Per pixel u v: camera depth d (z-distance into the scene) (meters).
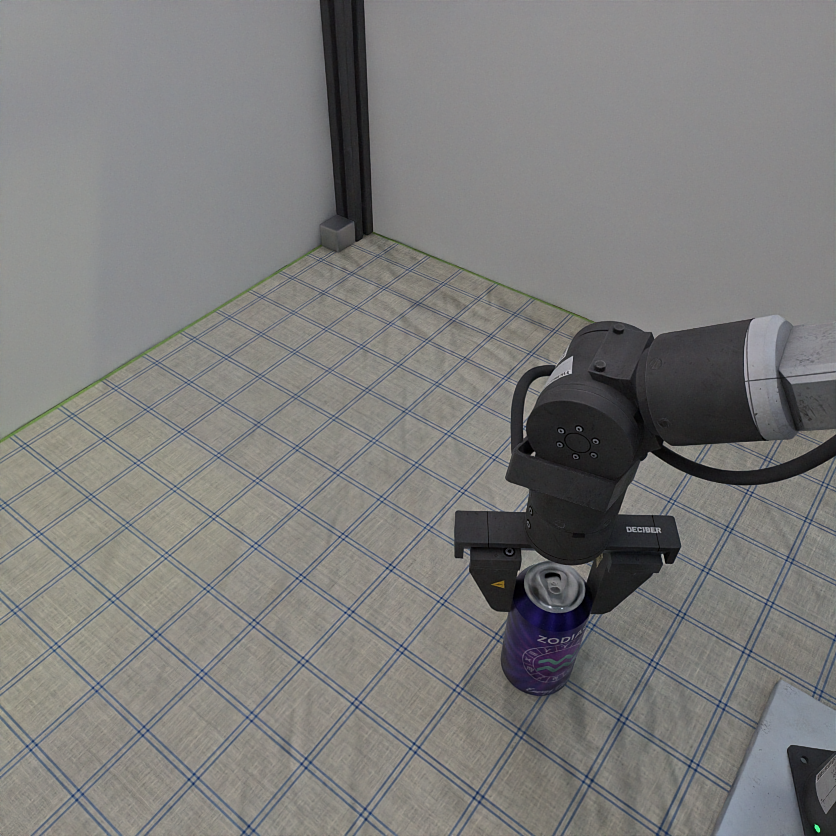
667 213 0.823
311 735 0.576
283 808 0.538
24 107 0.677
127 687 0.603
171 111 0.802
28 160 0.700
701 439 0.352
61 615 0.651
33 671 0.613
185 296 0.933
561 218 0.912
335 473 0.774
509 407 0.850
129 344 0.893
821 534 0.722
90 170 0.756
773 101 0.695
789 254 0.766
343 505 0.743
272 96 0.907
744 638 0.640
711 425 0.340
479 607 0.660
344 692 0.602
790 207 0.739
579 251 0.923
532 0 0.781
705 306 0.859
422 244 1.084
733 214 0.778
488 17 0.822
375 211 1.105
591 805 0.541
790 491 0.761
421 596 0.667
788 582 0.681
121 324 0.871
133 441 0.806
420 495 0.753
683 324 0.890
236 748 0.569
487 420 0.834
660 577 0.684
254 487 0.759
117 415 0.835
